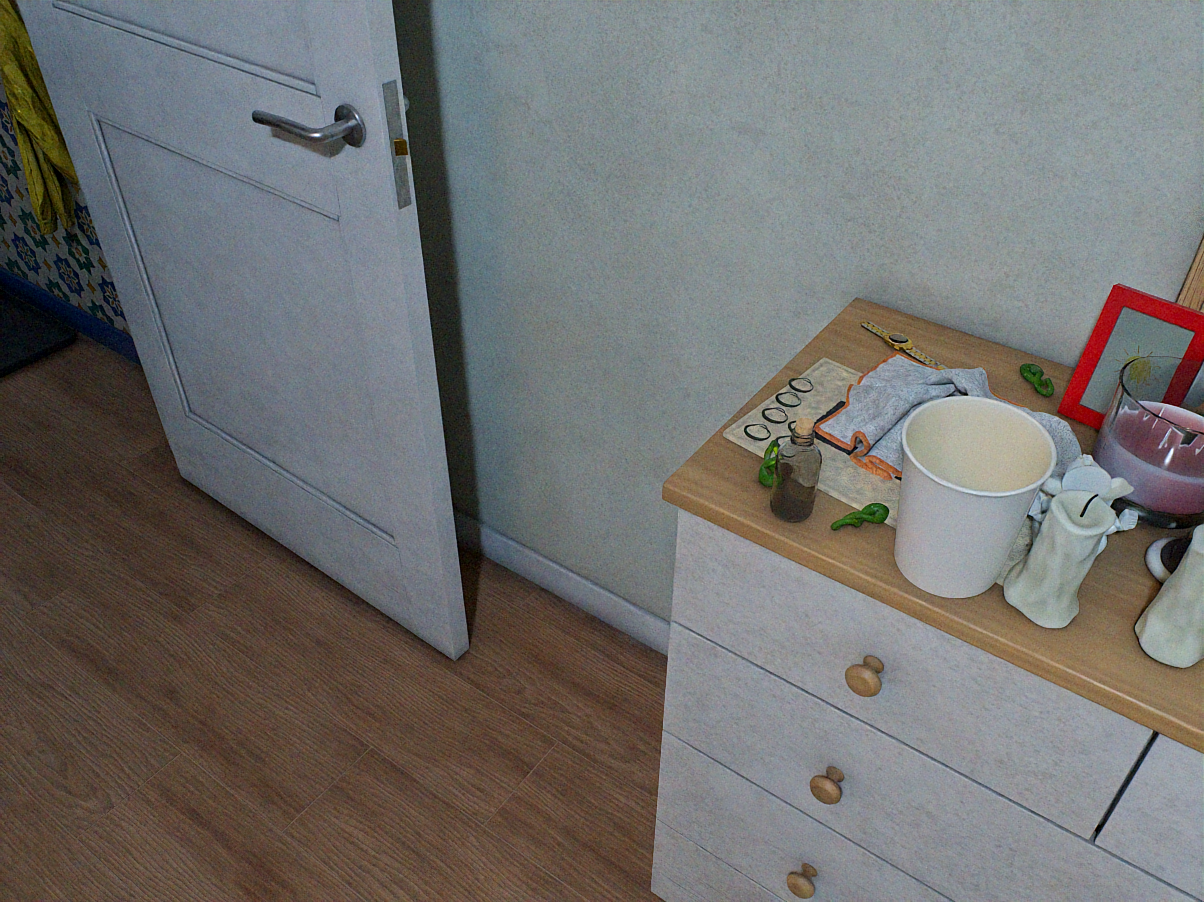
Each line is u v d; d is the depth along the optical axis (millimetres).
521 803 1619
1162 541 864
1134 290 961
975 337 1149
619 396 1584
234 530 2108
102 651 1852
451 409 1876
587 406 1642
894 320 1176
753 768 1117
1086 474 814
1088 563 763
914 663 884
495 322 1669
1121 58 935
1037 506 856
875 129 1110
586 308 1525
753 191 1244
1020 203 1059
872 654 909
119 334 2559
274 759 1677
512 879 1519
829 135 1146
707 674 1076
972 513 751
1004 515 753
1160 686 763
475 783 1647
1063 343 1110
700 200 1298
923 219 1132
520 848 1558
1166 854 826
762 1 1111
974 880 990
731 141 1226
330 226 1394
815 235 1225
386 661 1842
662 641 1842
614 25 1239
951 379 980
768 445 982
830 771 1030
